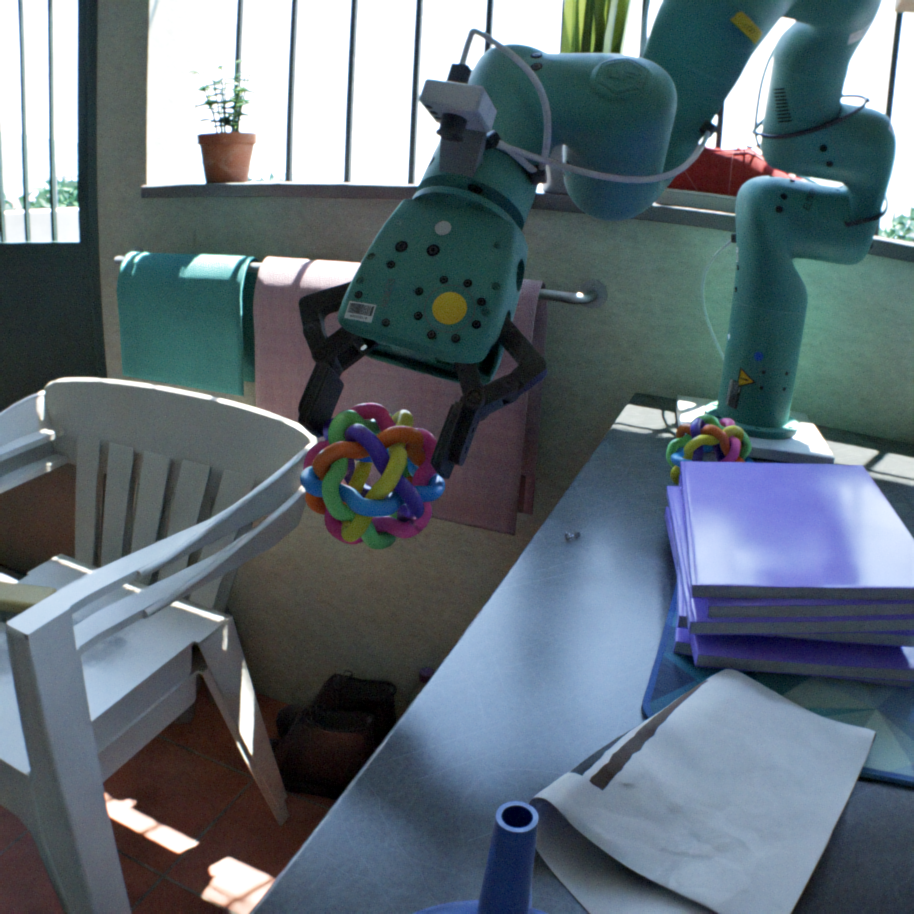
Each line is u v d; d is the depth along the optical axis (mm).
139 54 1266
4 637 1032
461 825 349
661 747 371
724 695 409
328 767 1387
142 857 1224
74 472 1733
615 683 461
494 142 442
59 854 805
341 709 1482
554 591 564
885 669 440
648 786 347
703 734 379
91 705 919
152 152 1347
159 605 884
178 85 1358
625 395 1155
